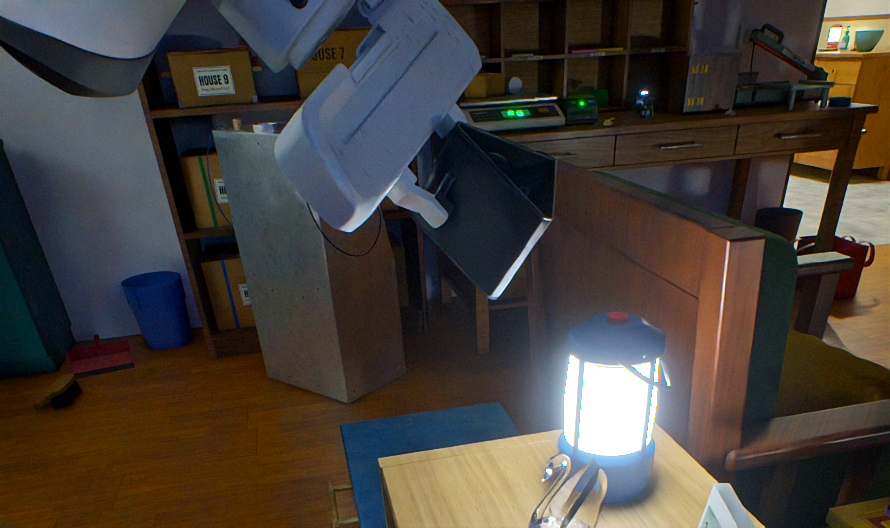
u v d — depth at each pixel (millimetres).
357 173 455
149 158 2748
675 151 2482
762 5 2963
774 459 849
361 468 1267
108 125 2657
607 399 604
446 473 726
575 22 2709
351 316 2289
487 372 2584
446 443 1330
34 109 2576
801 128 2544
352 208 455
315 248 2130
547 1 2602
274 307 2403
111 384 2650
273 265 2295
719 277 712
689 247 773
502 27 2522
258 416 2363
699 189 3351
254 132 2051
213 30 2571
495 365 2635
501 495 687
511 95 2500
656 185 3290
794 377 1187
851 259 1476
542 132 2323
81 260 2893
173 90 2644
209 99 2372
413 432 1374
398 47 487
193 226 2626
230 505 1909
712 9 2926
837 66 4885
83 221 2815
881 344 2632
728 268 699
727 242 685
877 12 5059
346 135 455
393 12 484
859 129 2592
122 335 3098
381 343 2448
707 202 3397
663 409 968
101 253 2896
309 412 2370
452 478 717
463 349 2785
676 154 2489
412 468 738
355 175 454
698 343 786
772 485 912
